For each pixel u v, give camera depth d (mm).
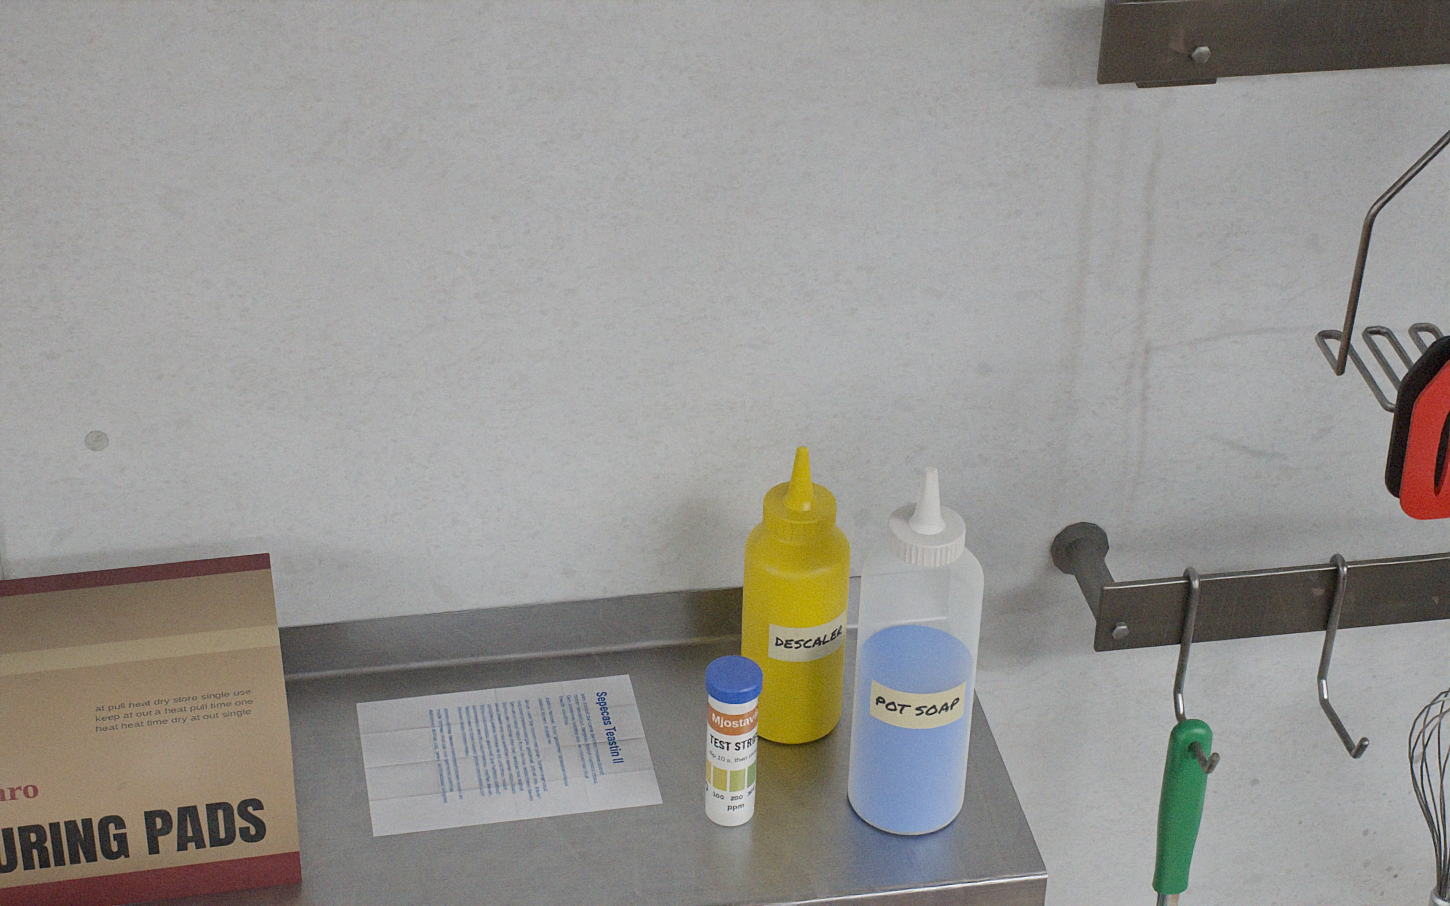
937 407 1709
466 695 1719
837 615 1644
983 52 1580
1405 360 1456
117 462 1625
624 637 1759
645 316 1636
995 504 1759
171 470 1635
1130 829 1936
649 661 1753
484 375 1638
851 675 1746
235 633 1578
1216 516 1796
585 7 1520
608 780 1654
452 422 1652
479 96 1538
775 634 1639
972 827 1626
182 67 1497
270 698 1529
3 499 1625
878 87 1580
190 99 1508
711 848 1605
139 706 1520
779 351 1666
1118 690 1863
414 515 1683
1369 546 1834
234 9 1484
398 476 1666
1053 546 1781
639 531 1720
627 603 1745
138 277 1561
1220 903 1992
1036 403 1721
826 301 1652
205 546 1668
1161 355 1718
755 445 1700
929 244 1644
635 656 1757
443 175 1561
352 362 1617
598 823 1621
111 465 1626
